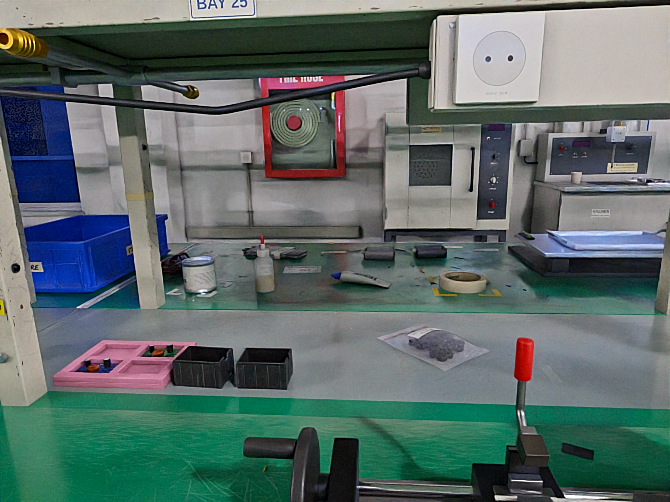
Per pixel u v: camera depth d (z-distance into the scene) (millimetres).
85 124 3685
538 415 557
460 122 820
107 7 477
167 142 3465
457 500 398
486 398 598
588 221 2997
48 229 1323
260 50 801
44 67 870
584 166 3220
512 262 1266
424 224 3003
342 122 3299
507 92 452
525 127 3400
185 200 3761
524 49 441
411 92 816
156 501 434
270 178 3657
